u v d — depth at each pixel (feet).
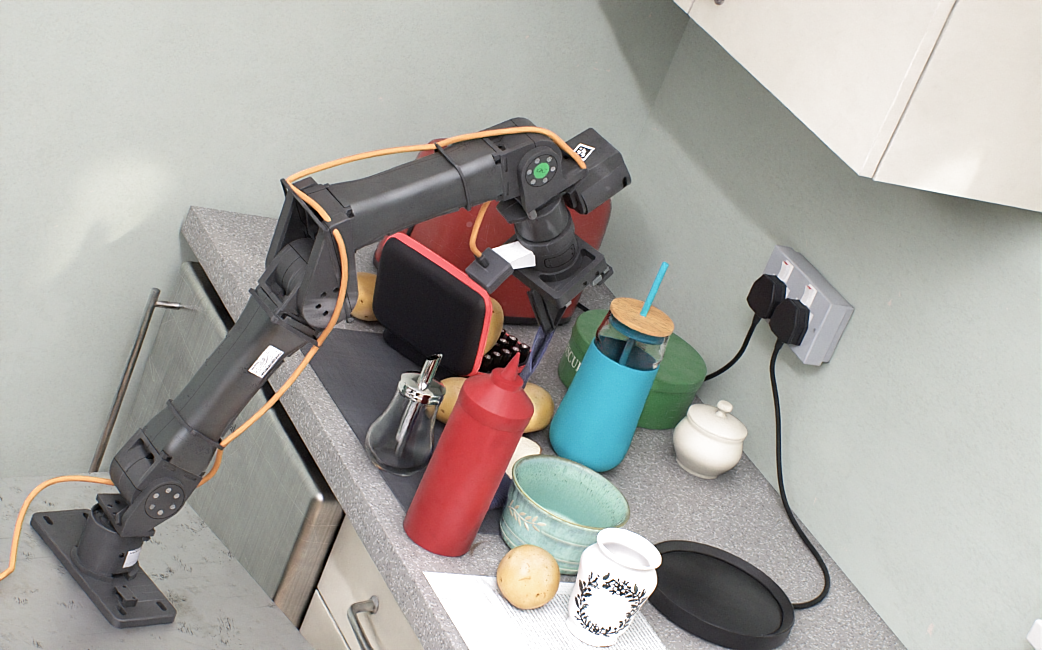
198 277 10.271
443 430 8.430
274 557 9.248
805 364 9.915
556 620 8.396
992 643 8.778
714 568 9.052
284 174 10.541
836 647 8.968
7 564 7.992
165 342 10.415
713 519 9.530
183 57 10.050
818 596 9.234
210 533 8.621
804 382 9.907
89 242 10.339
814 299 9.691
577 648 8.282
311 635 9.194
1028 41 8.146
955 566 8.996
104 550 8.015
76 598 7.963
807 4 8.533
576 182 8.178
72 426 10.800
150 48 9.970
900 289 9.458
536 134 8.028
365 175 10.707
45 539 8.182
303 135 10.474
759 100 10.411
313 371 9.403
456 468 8.355
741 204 10.432
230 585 8.369
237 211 10.546
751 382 10.216
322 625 9.126
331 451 8.945
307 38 10.232
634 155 11.200
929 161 8.255
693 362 10.206
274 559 9.246
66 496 8.491
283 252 7.916
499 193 8.023
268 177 10.517
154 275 10.552
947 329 9.194
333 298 7.841
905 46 8.041
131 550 8.046
